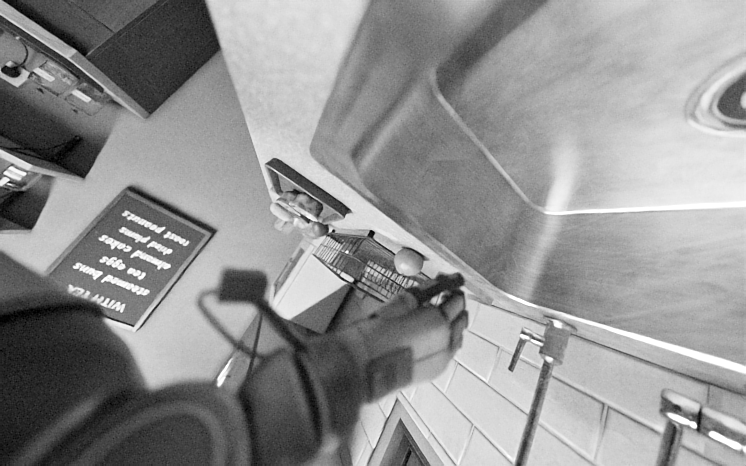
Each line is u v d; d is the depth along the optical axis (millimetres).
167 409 83
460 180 302
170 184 1123
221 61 1235
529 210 365
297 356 133
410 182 268
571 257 305
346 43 102
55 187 944
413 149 267
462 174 303
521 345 321
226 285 110
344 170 234
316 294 985
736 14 124
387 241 461
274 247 1340
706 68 148
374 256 645
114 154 1031
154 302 1061
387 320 162
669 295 216
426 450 423
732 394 214
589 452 264
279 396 104
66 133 961
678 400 198
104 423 75
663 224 244
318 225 631
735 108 156
